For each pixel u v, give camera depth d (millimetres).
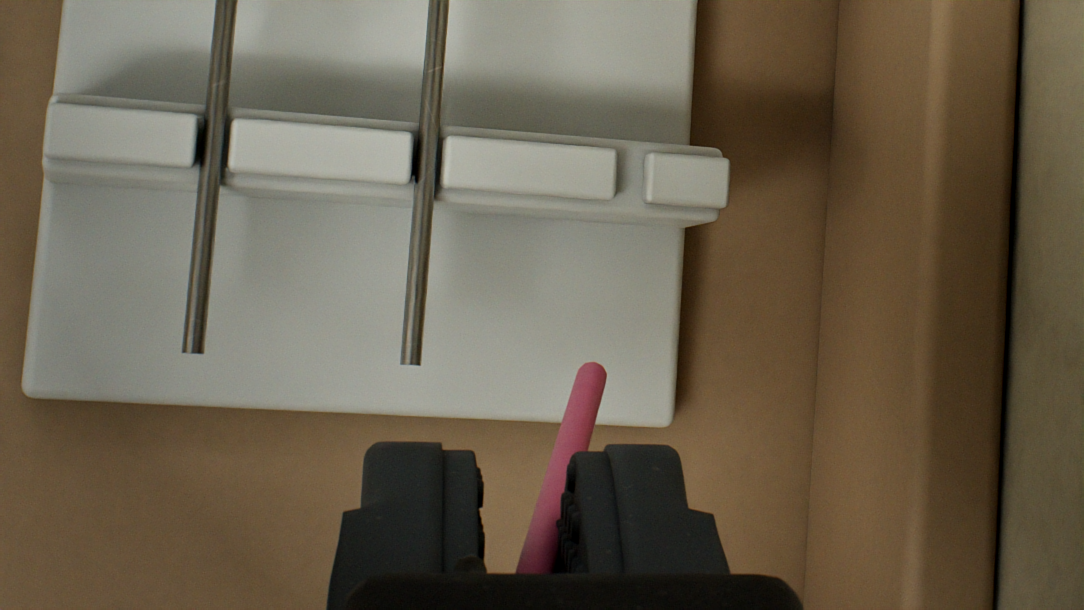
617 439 363
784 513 369
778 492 370
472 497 205
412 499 203
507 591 146
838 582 350
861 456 347
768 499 369
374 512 201
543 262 356
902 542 326
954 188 334
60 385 332
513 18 361
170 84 343
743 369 371
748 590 148
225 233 342
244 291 342
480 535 202
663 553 198
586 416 260
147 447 341
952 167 334
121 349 335
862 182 361
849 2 379
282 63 349
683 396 367
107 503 338
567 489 215
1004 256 335
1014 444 329
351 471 350
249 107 346
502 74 359
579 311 357
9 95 344
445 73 356
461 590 145
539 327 354
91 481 338
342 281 346
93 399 334
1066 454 312
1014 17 342
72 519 337
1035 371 325
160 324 337
